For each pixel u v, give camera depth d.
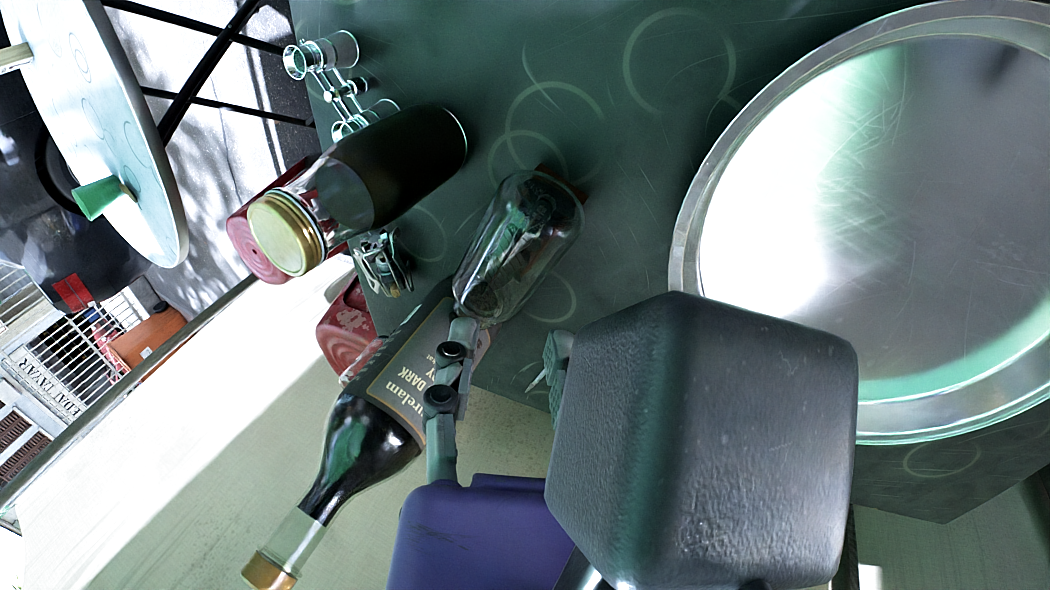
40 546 0.653
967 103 0.135
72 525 0.719
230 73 1.318
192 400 1.091
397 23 0.235
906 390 0.240
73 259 1.642
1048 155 0.125
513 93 0.239
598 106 0.224
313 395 1.162
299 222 0.166
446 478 0.115
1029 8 0.087
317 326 0.823
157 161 0.505
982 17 0.099
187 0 1.163
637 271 0.284
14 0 0.422
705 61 0.185
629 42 0.195
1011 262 0.160
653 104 0.210
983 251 0.166
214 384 1.151
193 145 1.734
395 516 0.882
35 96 0.624
